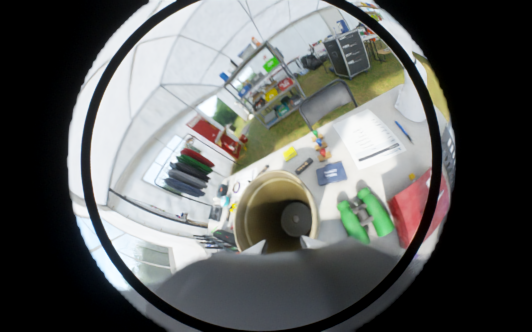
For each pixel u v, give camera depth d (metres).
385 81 0.601
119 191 0.547
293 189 0.284
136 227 0.492
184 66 1.659
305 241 0.075
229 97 4.168
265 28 1.768
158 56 0.708
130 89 0.530
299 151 0.490
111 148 0.483
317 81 2.037
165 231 0.907
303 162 0.440
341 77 1.426
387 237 0.093
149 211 0.442
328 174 0.314
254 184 0.304
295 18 1.459
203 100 2.588
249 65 3.315
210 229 0.699
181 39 0.863
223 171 2.363
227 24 1.126
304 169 0.414
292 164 0.481
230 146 2.491
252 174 0.680
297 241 0.237
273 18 1.354
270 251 0.199
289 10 1.027
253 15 1.086
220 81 3.625
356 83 1.074
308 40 2.188
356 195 0.222
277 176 0.270
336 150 0.344
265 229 0.291
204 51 1.638
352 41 0.566
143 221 0.711
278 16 1.287
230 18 0.965
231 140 2.805
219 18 0.840
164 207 1.067
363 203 0.176
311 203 0.147
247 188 0.301
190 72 2.026
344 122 0.363
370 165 0.221
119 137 0.654
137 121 1.015
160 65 0.995
